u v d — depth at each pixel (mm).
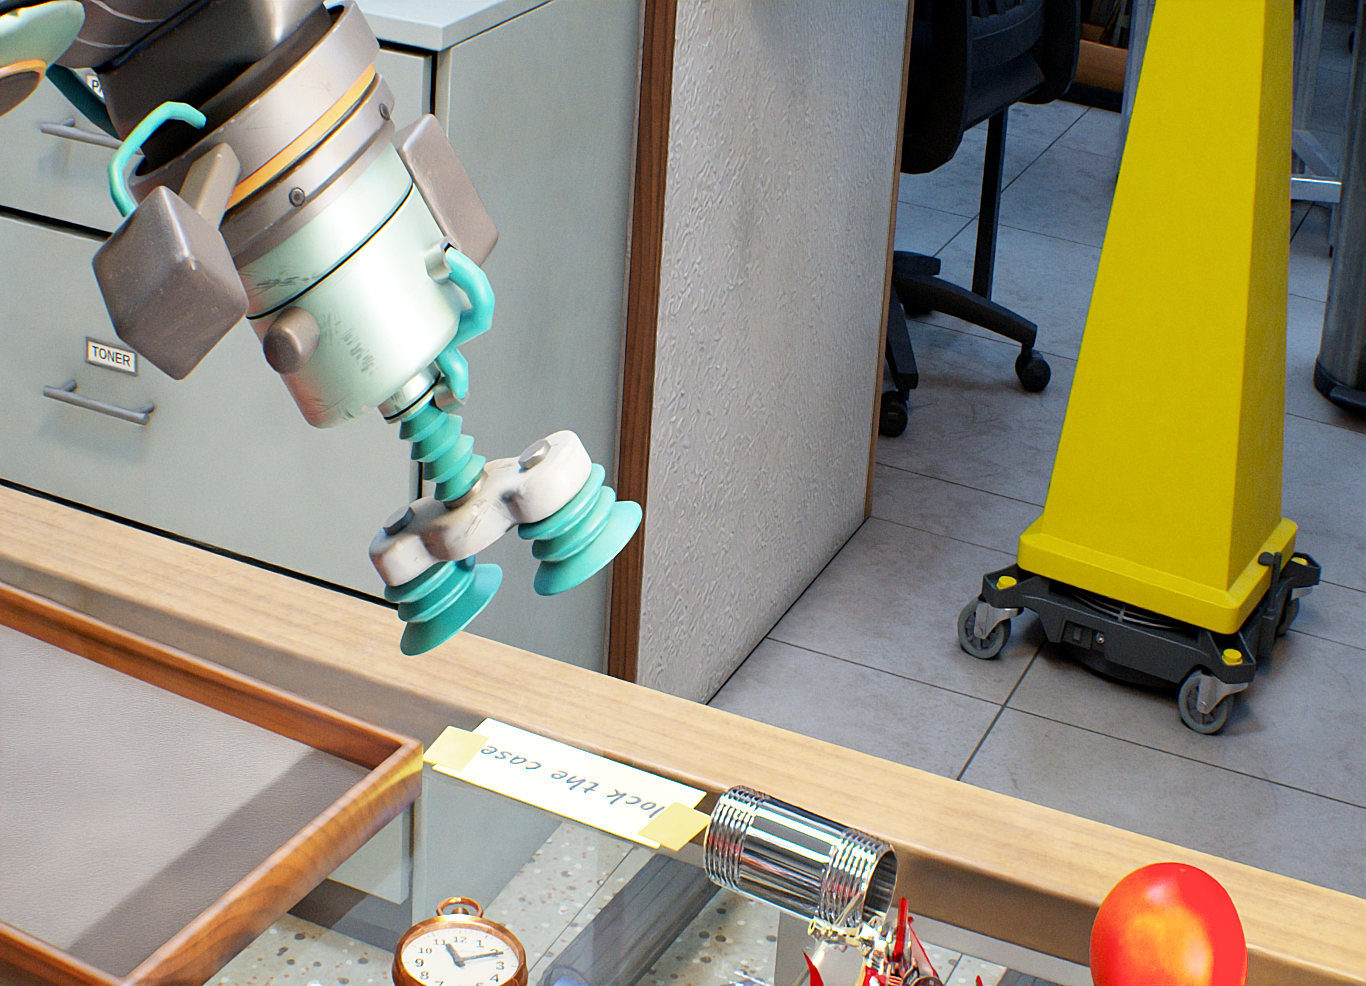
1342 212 4205
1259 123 3035
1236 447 3119
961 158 5319
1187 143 3079
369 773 931
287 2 586
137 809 922
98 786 933
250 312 616
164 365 540
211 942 839
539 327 2556
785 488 3283
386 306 609
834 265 3309
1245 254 3069
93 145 2424
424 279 615
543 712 1030
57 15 520
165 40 598
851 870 887
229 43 589
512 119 2407
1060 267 4748
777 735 1031
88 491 2546
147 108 606
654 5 2643
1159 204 3111
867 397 3561
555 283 2573
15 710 975
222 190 570
